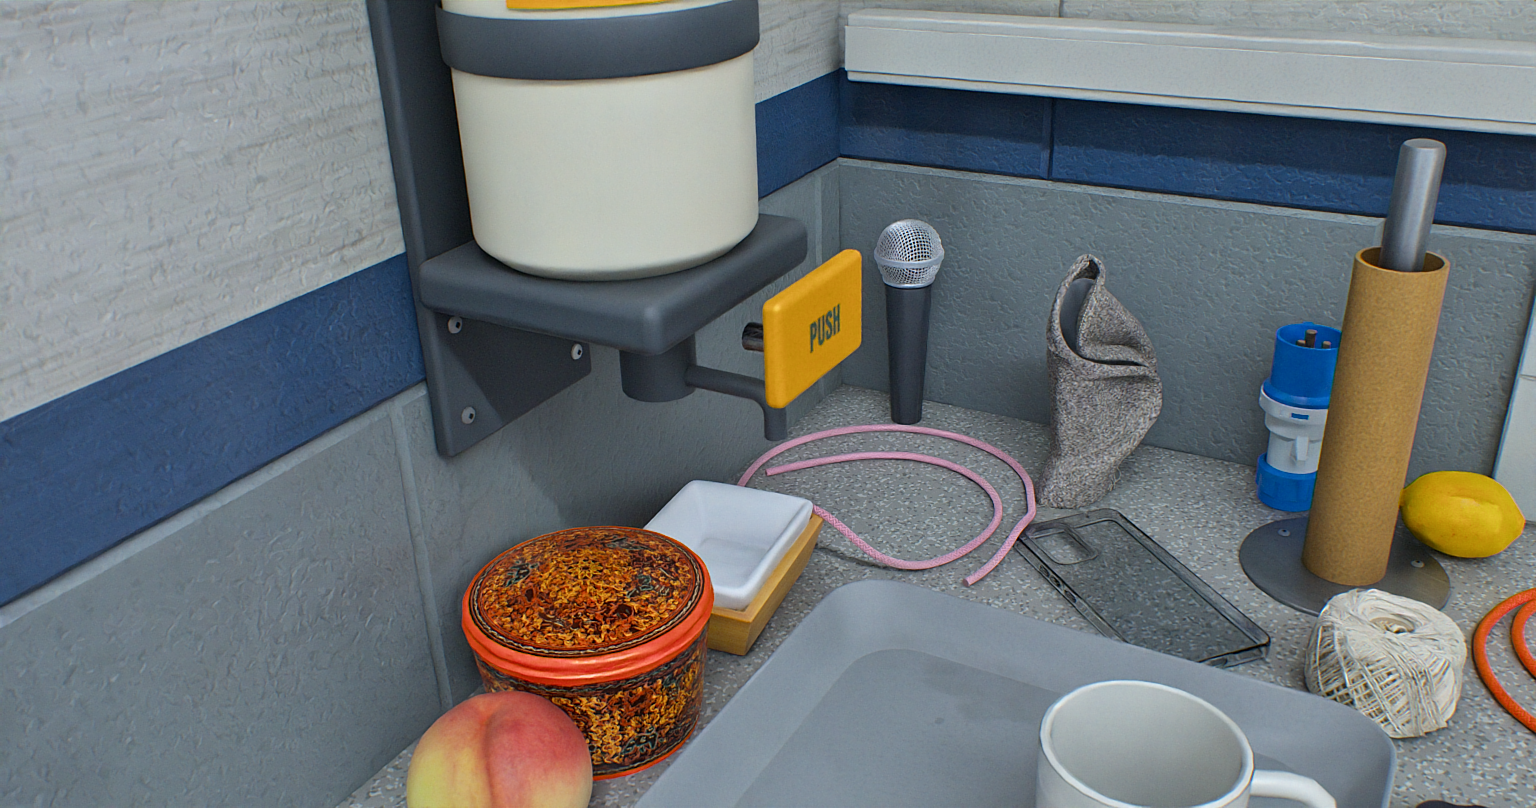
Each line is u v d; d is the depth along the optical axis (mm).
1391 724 655
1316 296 860
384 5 560
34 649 489
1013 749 661
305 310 570
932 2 912
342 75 563
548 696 627
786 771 652
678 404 859
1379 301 708
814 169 965
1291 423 840
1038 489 891
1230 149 850
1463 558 811
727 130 560
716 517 829
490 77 535
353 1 560
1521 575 792
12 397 462
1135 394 874
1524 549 818
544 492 750
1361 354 726
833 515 886
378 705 662
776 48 879
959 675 716
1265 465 870
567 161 537
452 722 594
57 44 452
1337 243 840
